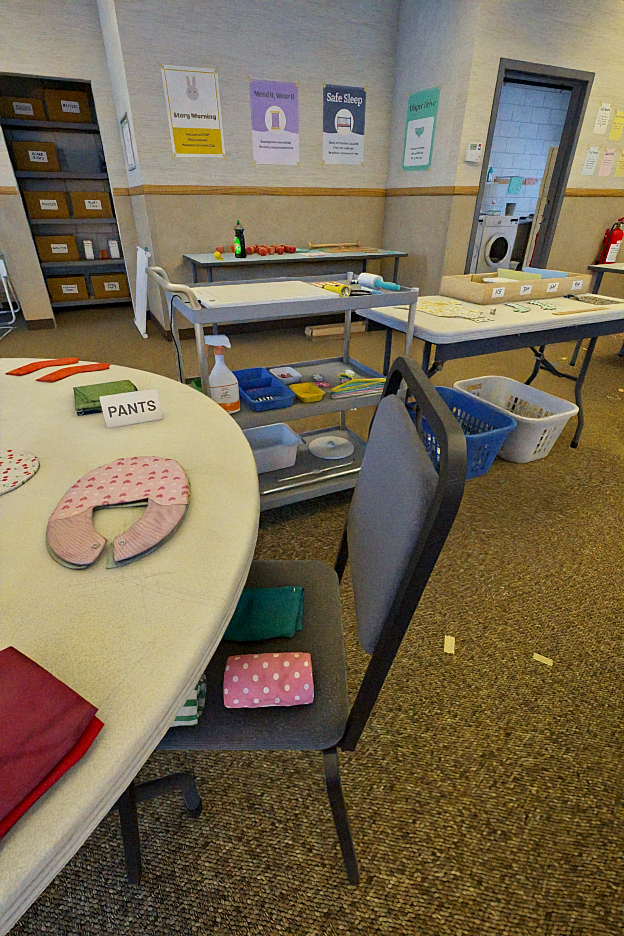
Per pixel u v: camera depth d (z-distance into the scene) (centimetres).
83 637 46.2
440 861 89.0
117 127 412.5
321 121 390.5
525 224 800.6
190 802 91.6
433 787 100.3
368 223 451.0
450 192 368.6
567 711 115.3
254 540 63.1
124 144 395.1
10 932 80.2
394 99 405.1
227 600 51.3
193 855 89.7
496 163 720.8
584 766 104.1
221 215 391.9
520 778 101.9
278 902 83.7
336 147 405.3
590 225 445.6
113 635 46.4
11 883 29.7
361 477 78.3
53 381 111.2
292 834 92.7
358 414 277.5
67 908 82.9
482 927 80.9
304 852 90.2
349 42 372.0
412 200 412.1
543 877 86.9
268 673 66.3
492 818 95.2
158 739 40.6
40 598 50.8
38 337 434.5
